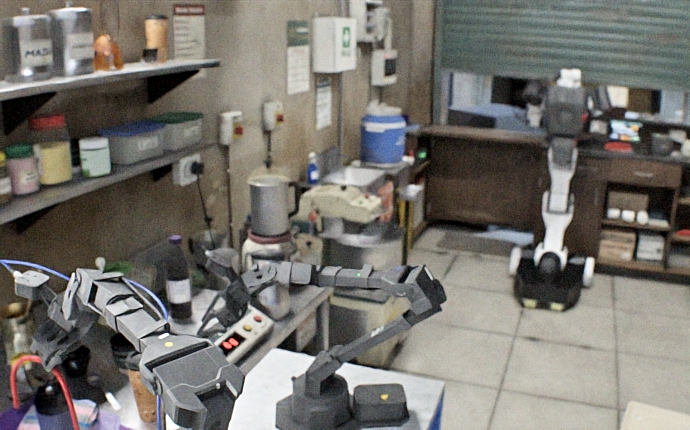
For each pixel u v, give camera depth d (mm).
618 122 4384
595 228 4322
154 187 2275
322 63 3420
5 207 1413
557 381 3057
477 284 4262
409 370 3191
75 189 1585
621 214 4447
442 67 5104
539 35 4742
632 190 4500
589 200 4286
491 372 3161
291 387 1467
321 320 2198
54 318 954
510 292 4130
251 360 1666
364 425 1310
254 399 1414
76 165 1737
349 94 4038
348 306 3049
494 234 5282
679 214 4550
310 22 3353
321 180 3595
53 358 963
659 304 3902
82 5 1798
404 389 1462
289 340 2556
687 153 4114
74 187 1594
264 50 2921
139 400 1346
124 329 813
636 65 4514
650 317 3723
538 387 3010
